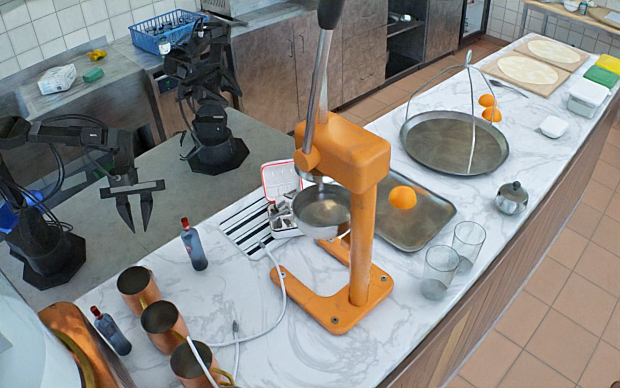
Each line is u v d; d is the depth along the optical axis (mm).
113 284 925
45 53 2017
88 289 969
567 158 1269
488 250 990
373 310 875
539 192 1146
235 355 795
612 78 1569
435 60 3975
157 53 2071
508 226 1048
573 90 1463
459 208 1106
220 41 1269
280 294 911
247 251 1005
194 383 671
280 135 1479
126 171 804
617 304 1829
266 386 744
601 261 2052
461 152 1292
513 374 1615
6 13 1747
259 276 950
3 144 745
